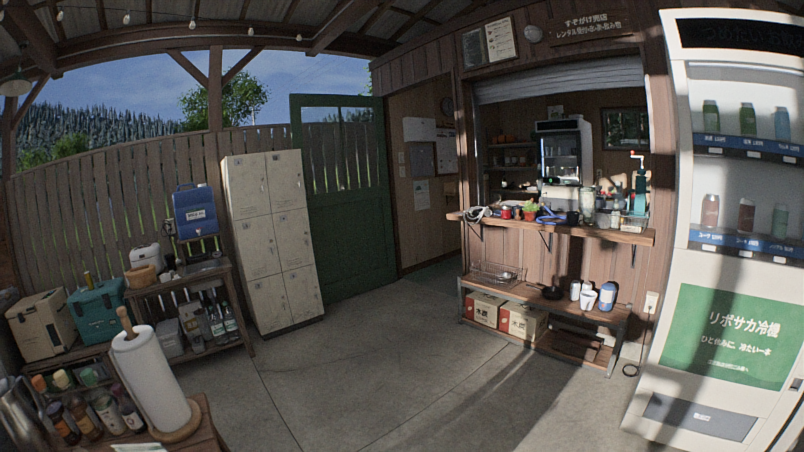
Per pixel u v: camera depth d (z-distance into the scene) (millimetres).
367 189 2918
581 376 1488
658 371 827
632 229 1260
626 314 1394
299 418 1361
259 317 2078
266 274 2092
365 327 2369
